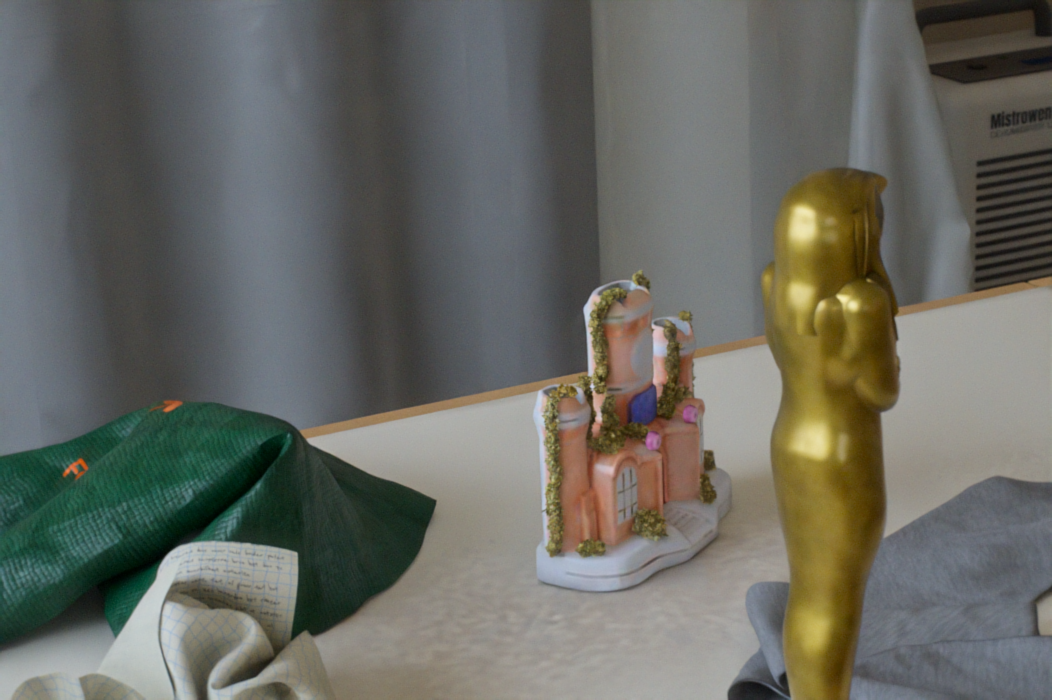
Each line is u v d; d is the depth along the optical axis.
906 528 1.084
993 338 1.338
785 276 0.772
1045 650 0.930
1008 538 1.051
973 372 1.287
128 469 1.022
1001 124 2.771
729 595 1.031
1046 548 1.043
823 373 0.774
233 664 0.881
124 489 1.013
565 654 0.984
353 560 1.037
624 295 1.048
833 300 0.763
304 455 1.008
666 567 1.059
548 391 1.033
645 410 1.066
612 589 1.037
